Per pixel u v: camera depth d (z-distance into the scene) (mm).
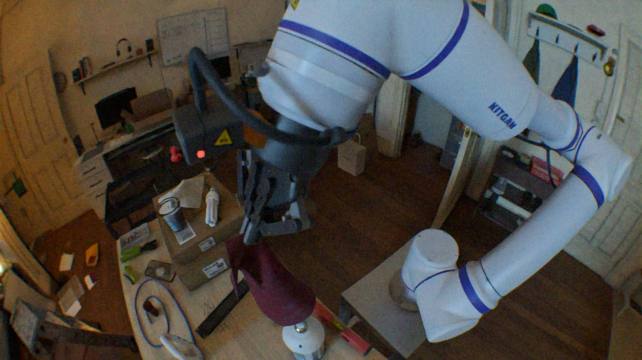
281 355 510
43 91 967
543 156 1407
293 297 348
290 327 415
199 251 657
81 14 1013
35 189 1174
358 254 1660
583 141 318
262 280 311
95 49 1392
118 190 911
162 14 1794
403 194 2206
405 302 736
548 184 1233
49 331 308
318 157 194
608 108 746
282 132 130
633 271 610
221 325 567
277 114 169
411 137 3231
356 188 2288
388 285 841
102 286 1194
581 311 871
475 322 462
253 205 232
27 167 1022
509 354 875
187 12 1997
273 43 153
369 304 779
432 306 532
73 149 1522
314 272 1539
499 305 1186
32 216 1232
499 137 198
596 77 755
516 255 409
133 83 1960
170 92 1984
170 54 2129
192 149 128
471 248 1630
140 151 2377
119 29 1504
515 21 1111
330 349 529
